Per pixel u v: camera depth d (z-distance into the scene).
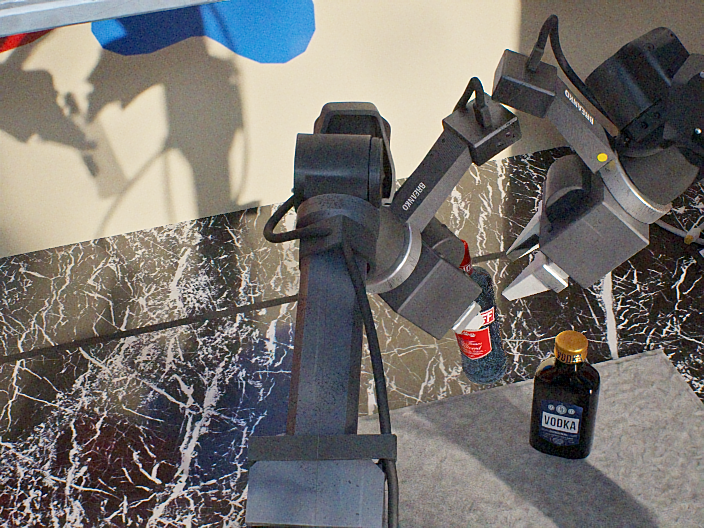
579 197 1.101
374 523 0.855
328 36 1.731
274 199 1.844
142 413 1.546
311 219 0.961
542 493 1.443
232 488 1.459
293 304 1.688
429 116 1.847
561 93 1.072
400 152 1.865
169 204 1.797
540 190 1.865
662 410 1.535
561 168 1.122
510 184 1.876
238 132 1.769
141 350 1.626
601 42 1.866
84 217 1.769
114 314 1.677
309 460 0.873
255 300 1.694
